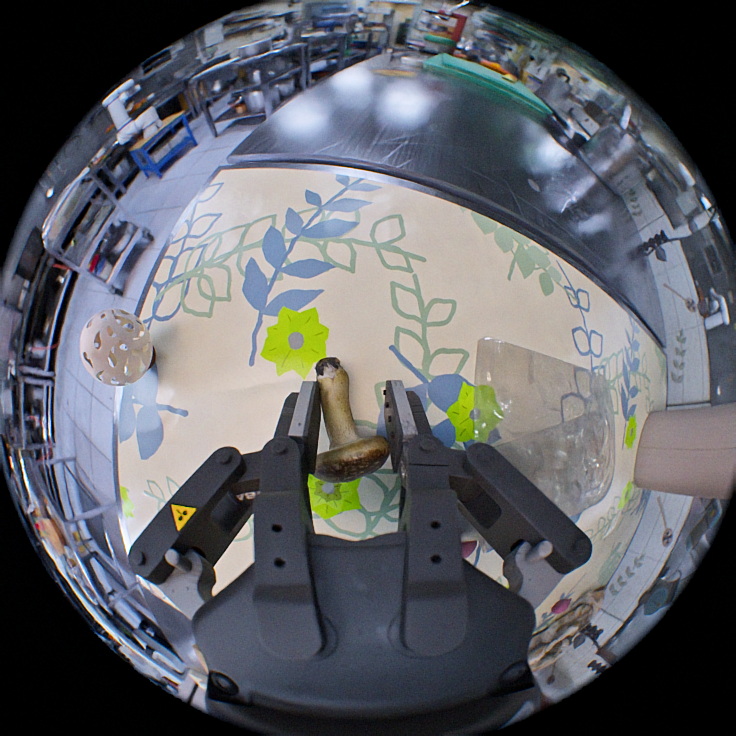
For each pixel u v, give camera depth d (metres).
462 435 0.136
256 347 0.131
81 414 0.787
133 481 0.109
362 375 0.135
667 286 0.182
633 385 0.161
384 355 0.137
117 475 0.107
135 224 0.749
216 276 0.133
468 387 0.140
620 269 0.182
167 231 0.996
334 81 0.183
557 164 0.198
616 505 0.144
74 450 0.726
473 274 0.149
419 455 0.074
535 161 0.188
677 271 0.143
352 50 0.982
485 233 0.155
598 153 0.177
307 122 0.160
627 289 0.179
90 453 0.768
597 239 0.181
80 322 0.848
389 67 0.212
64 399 0.754
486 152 0.175
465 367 0.141
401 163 0.159
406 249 0.147
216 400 0.125
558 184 0.186
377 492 0.128
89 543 0.564
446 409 0.137
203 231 0.136
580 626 0.081
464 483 0.073
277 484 0.062
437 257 0.148
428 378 0.138
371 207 0.149
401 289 0.143
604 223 0.192
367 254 0.144
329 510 0.125
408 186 0.155
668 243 0.148
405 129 0.168
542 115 0.236
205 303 0.130
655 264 0.206
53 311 0.639
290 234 0.141
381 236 0.146
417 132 0.169
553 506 0.052
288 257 0.139
